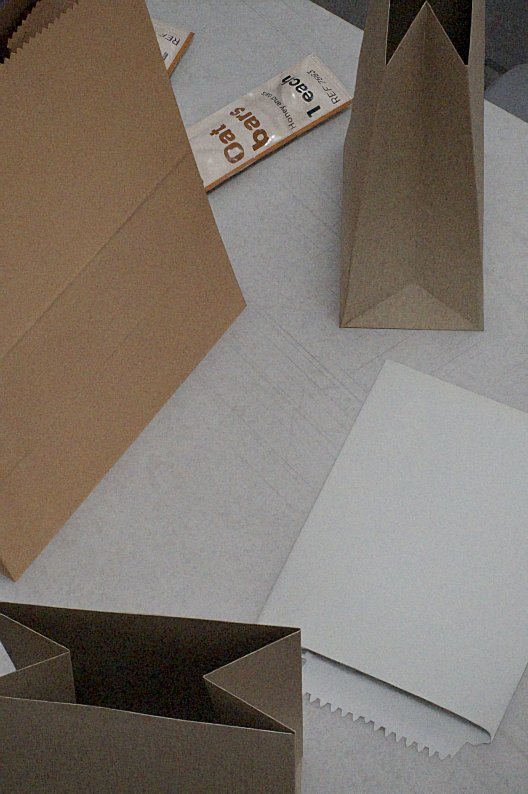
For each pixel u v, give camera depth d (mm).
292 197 1100
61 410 959
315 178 1106
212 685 711
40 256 891
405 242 1007
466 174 925
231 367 1048
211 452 1024
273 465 1019
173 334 1017
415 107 918
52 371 937
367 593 974
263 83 1139
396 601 972
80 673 818
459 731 947
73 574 992
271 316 1063
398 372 1043
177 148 943
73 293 924
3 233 865
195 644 756
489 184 1102
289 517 1005
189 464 1020
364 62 993
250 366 1048
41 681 728
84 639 764
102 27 851
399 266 1023
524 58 2063
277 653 729
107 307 953
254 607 981
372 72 923
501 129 1120
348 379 1043
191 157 957
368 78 948
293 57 1148
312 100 1118
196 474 1018
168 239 973
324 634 962
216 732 705
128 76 883
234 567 992
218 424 1032
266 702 782
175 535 1001
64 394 955
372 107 904
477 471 1012
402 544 989
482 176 999
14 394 919
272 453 1023
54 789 778
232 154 1103
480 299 1024
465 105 872
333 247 1084
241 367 1048
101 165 898
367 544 989
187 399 1039
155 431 1030
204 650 763
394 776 937
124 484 1016
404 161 947
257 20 1162
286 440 1026
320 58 1148
